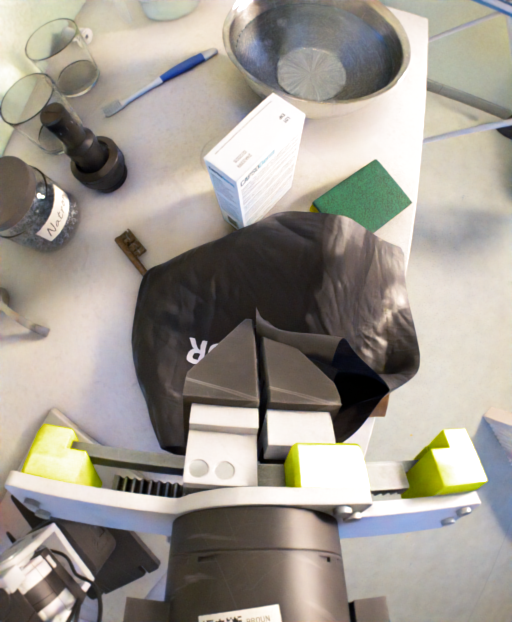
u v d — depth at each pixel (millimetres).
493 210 1294
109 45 437
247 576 68
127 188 411
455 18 942
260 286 343
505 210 1294
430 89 1340
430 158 1317
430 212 1292
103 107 424
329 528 86
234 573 69
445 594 1121
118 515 92
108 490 90
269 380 122
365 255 346
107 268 400
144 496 91
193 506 86
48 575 224
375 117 420
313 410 116
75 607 209
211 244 360
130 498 89
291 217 338
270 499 83
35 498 88
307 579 69
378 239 368
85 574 279
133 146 417
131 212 407
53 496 85
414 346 346
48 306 396
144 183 411
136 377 387
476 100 1298
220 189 302
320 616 63
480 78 1176
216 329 362
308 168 412
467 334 1241
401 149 415
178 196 409
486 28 930
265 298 343
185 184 410
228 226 404
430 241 1280
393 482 104
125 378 387
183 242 403
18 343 391
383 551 1153
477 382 1221
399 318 369
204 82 426
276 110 260
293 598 65
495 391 1216
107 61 434
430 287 1261
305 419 113
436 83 1292
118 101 411
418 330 1245
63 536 290
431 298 1257
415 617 1111
